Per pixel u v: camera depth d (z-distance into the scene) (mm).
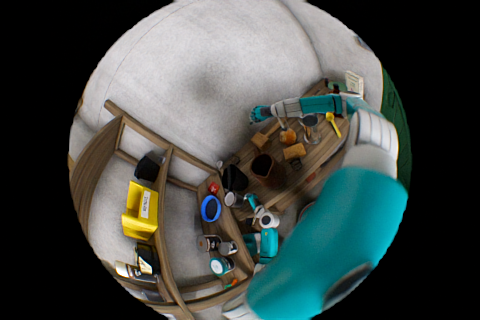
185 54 288
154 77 298
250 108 620
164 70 300
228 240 494
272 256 240
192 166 749
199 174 824
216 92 490
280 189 484
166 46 206
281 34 289
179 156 600
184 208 669
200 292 225
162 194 315
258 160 455
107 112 221
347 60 194
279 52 394
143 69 230
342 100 168
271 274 51
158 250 175
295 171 476
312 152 456
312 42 304
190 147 648
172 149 552
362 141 61
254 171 441
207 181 837
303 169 454
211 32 236
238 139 745
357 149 64
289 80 549
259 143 615
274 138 642
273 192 499
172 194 664
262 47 361
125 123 319
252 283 57
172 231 463
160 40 157
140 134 406
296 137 519
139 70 219
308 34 248
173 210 580
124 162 426
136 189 268
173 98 421
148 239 257
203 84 437
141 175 392
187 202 733
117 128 289
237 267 376
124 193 335
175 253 364
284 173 432
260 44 344
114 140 306
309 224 63
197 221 676
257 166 471
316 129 394
